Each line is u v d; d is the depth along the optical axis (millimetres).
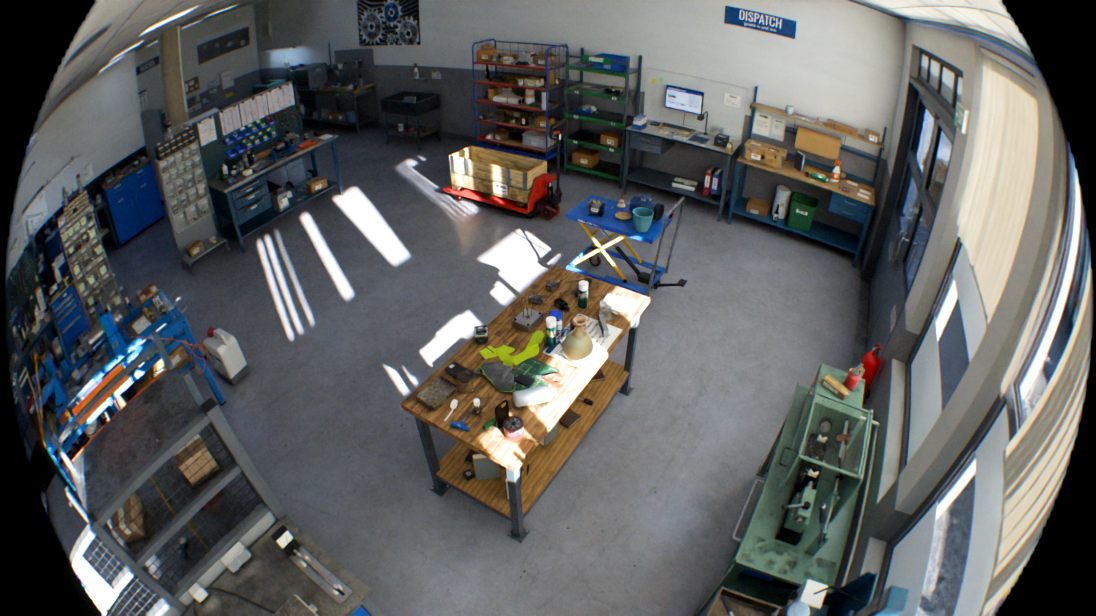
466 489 3018
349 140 8860
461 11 7126
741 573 2310
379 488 3226
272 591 1732
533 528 3033
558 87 6733
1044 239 829
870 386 3068
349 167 7737
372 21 8063
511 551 2896
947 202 2123
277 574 1810
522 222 6133
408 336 4489
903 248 3710
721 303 4889
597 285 3613
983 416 1212
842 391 2381
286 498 3076
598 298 3494
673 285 4733
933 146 3025
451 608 2561
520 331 3220
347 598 1776
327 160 8073
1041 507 467
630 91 6414
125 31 1604
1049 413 638
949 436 1339
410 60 8170
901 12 3218
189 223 5159
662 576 2734
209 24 8681
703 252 5638
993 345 1160
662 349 4370
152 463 1372
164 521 1522
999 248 1329
